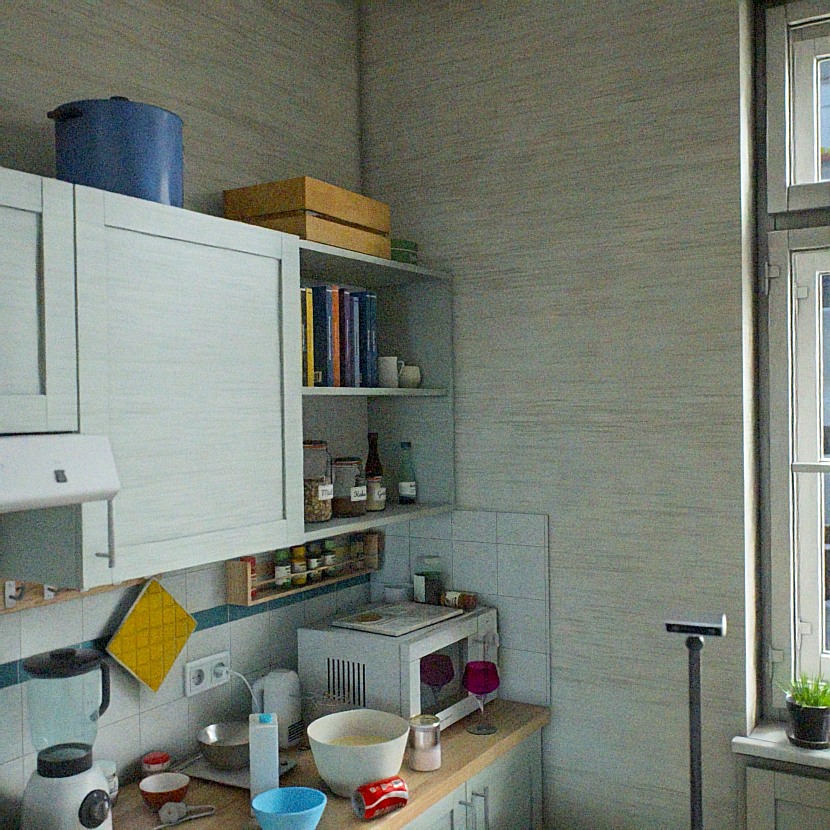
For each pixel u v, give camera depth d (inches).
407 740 88.19
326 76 107.51
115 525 64.90
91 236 62.94
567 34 98.67
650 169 94.10
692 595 92.65
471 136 105.21
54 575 63.81
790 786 86.51
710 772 92.04
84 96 78.94
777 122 91.97
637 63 94.61
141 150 69.89
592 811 98.90
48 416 60.01
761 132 94.15
